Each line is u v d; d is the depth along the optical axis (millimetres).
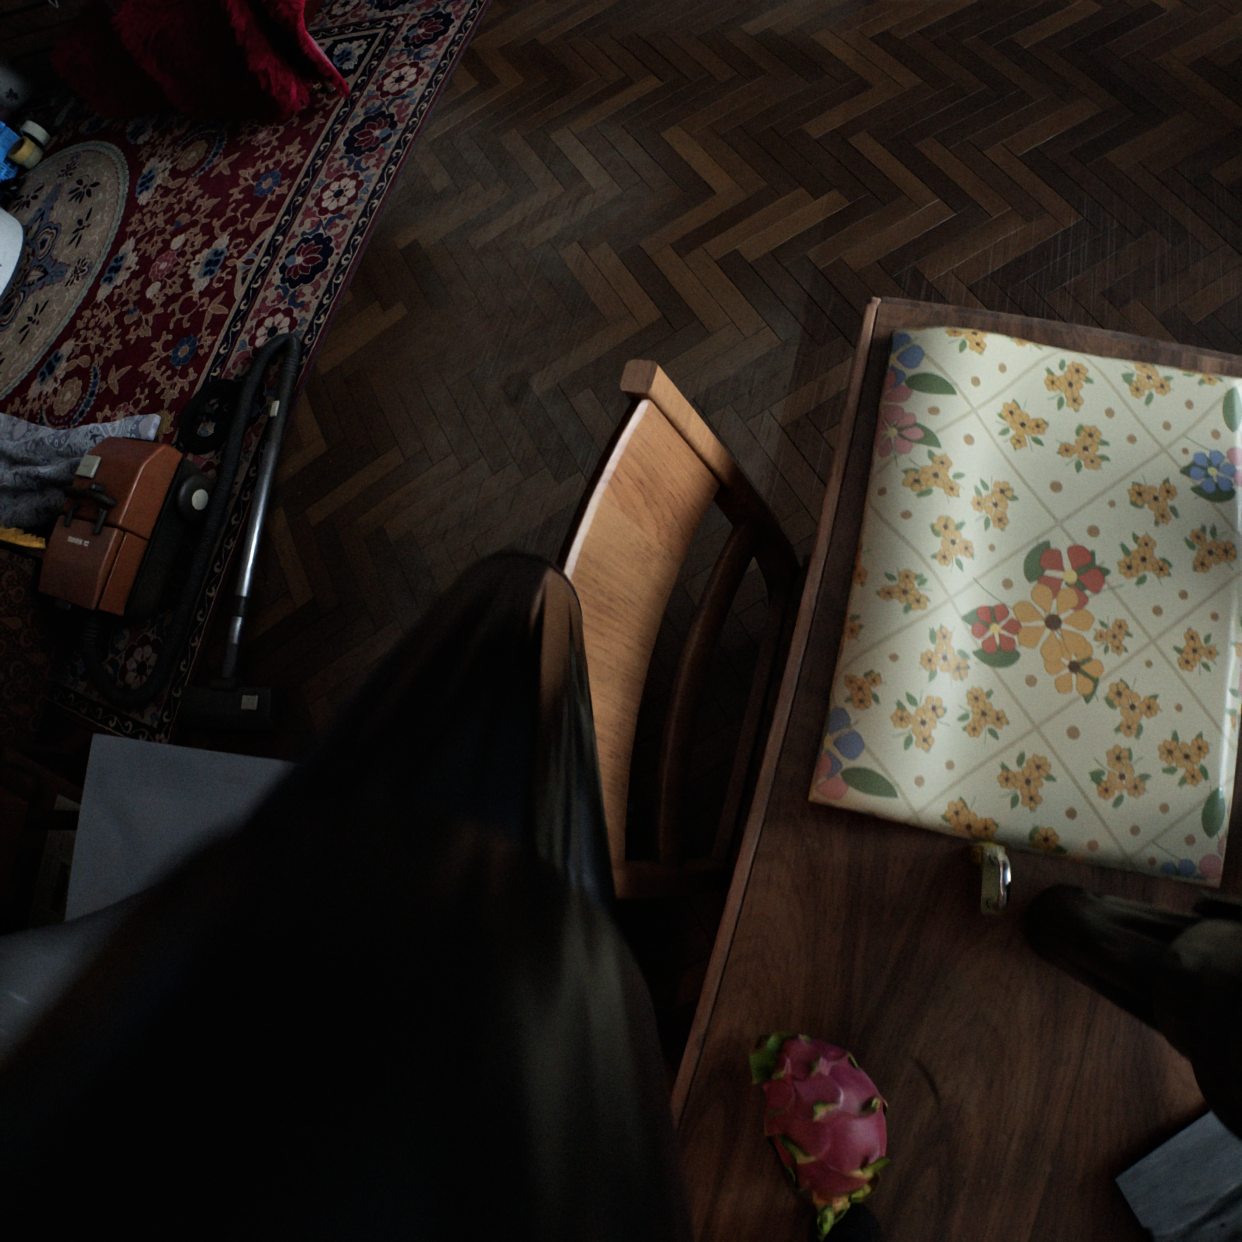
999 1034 453
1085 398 536
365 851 57
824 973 493
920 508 533
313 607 1590
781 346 1457
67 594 1524
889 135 1523
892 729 499
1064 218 1370
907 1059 464
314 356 1773
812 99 1601
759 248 1529
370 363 1725
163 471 1594
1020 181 1415
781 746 541
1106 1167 411
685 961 1221
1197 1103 406
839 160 1538
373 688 115
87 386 2023
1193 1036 190
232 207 2048
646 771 1319
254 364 1774
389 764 80
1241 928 195
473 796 77
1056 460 532
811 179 1542
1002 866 404
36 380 2121
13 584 1556
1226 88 1344
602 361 1554
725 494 676
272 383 1791
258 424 1767
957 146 1474
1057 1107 430
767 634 887
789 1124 413
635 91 1746
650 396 535
